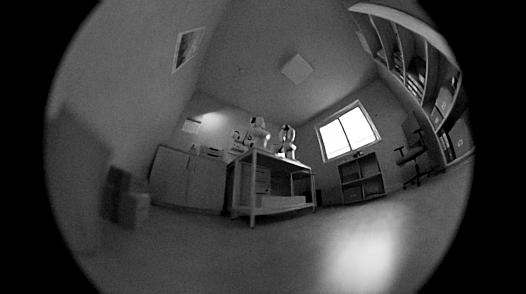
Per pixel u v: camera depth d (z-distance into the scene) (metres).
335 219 0.655
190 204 0.965
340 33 0.843
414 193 0.263
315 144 2.637
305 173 2.022
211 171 1.256
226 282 0.124
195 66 1.225
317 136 2.640
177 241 0.270
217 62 1.536
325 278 0.107
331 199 1.871
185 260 0.171
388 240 0.110
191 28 0.485
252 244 0.385
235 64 1.604
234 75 1.809
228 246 0.342
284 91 2.130
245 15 0.837
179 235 0.332
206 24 0.640
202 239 0.364
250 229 0.639
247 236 0.493
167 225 0.395
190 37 0.581
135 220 0.200
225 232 0.527
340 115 2.283
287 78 1.844
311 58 1.406
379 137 1.356
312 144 2.718
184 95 1.415
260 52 1.410
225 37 1.142
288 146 1.558
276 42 1.236
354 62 1.217
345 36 0.854
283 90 2.109
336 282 0.079
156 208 0.655
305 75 1.685
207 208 1.052
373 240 0.168
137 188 0.312
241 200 1.131
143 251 0.110
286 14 0.794
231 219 0.901
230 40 1.198
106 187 0.146
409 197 0.281
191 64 1.037
